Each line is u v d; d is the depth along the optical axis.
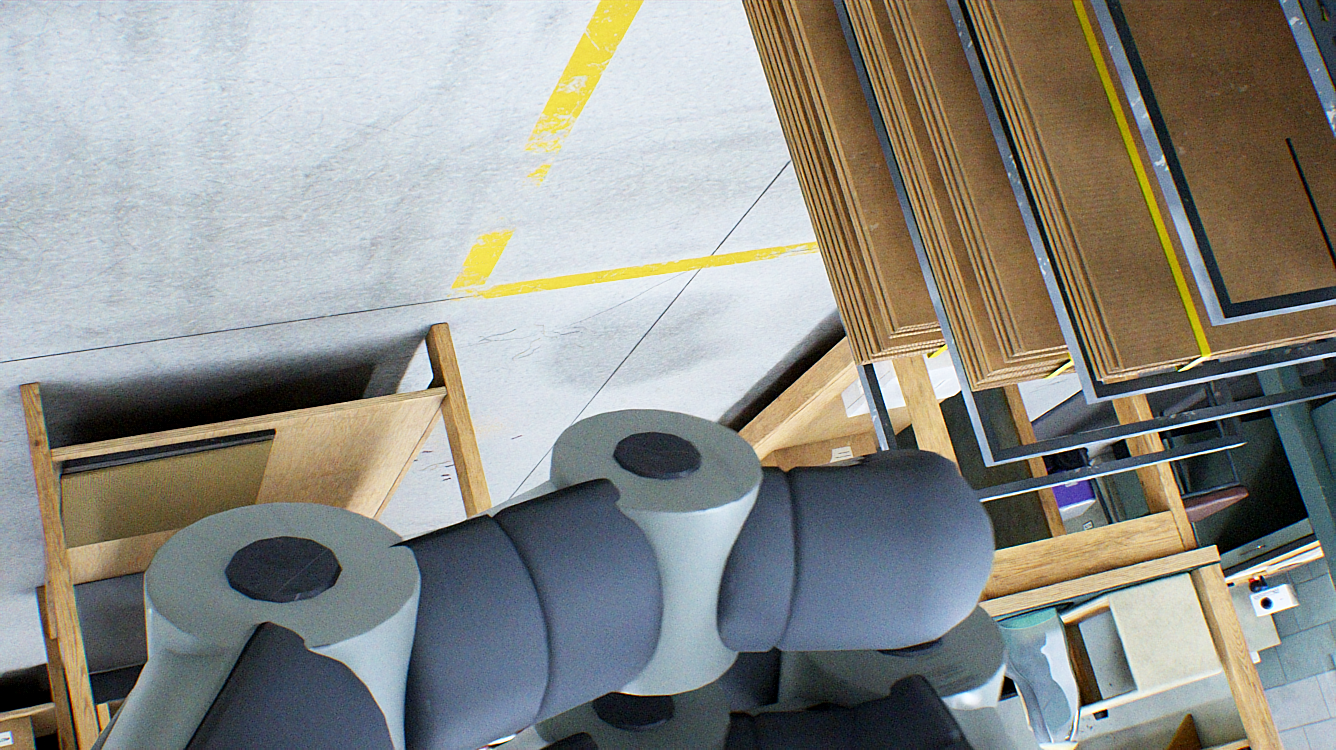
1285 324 1.919
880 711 0.184
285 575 0.144
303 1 2.339
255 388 3.819
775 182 3.481
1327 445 2.534
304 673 0.133
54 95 2.391
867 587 0.169
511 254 3.464
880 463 0.176
